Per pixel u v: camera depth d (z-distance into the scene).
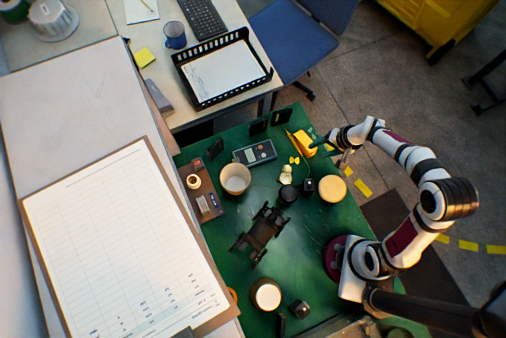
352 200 1.095
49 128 0.515
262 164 1.133
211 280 0.440
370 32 2.265
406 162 0.572
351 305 0.988
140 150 0.499
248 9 2.316
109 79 0.546
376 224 1.824
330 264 0.981
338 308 0.985
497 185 1.911
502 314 0.345
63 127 0.516
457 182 0.487
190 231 0.462
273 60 1.625
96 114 0.524
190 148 1.149
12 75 0.546
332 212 1.081
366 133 0.725
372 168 1.936
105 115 0.524
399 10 2.029
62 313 0.425
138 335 0.416
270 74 1.196
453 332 0.496
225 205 1.084
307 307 0.912
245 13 2.304
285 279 1.011
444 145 1.991
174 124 1.189
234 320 0.429
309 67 1.634
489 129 2.031
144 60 1.267
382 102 2.083
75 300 0.428
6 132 0.512
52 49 0.671
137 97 0.535
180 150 1.122
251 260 1.028
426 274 1.739
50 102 0.530
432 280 1.727
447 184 0.485
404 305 0.640
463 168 1.944
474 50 2.229
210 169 1.125
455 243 1.798
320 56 1.653
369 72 2.156
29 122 0.518
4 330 0.368
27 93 0.535
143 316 0.424
